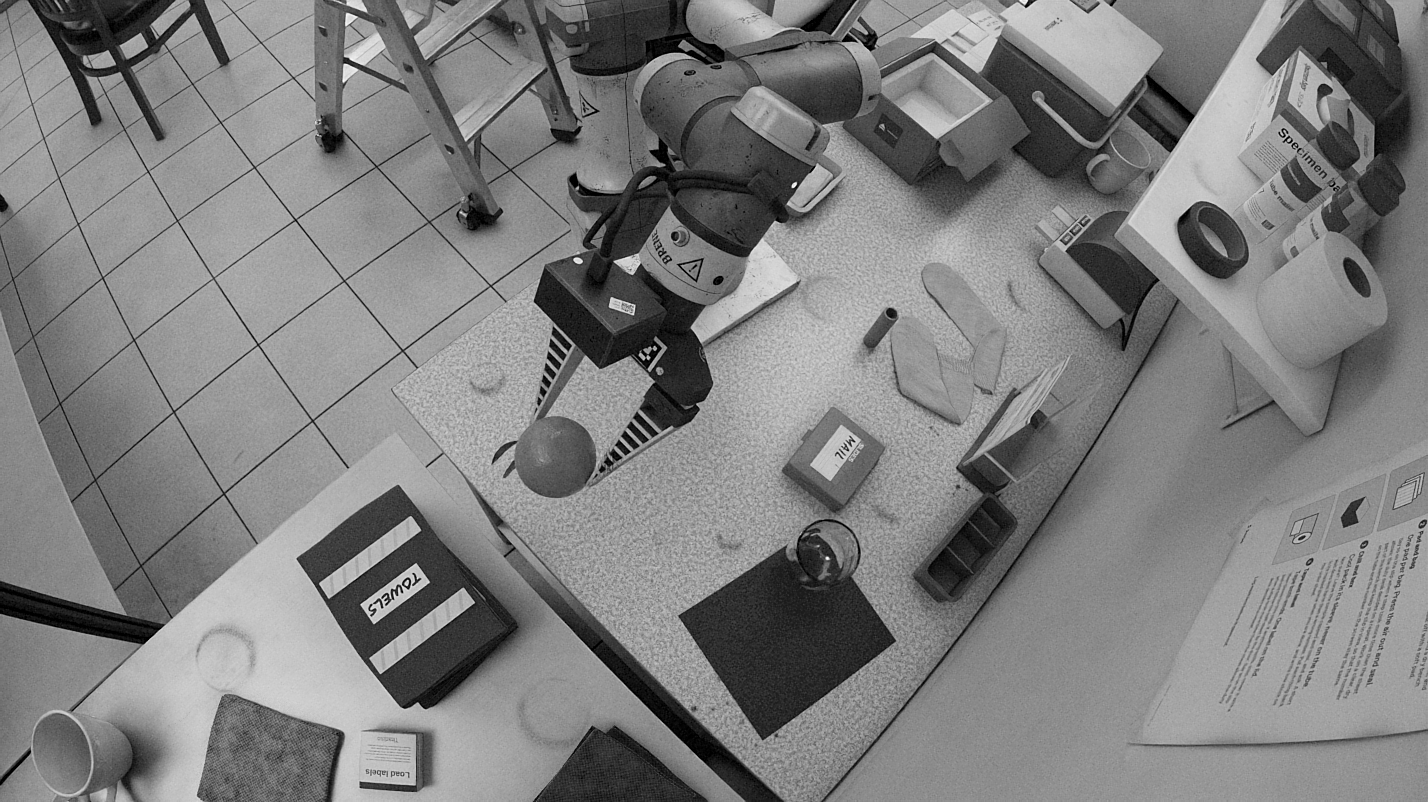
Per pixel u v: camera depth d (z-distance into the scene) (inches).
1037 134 44.05
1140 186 47.52
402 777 24.25
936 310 39.62
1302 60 20.89
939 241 41.77
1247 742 11.24
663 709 60.08
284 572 27.75
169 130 78.12
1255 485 18.80
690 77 18.20
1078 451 37.24
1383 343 16.25
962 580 32.71
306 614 27.22
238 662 25.87
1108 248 37.17
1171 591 19.05
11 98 77.78
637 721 27.53
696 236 17.25
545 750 26.56
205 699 24.96
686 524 32.80
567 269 16.46
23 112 76.89
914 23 104.62
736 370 36.32
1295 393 17.13
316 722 25.51
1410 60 25.25
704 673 30.16
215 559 59.08
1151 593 20.08
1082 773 15.75
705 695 29.77
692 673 30.10
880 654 31.43
